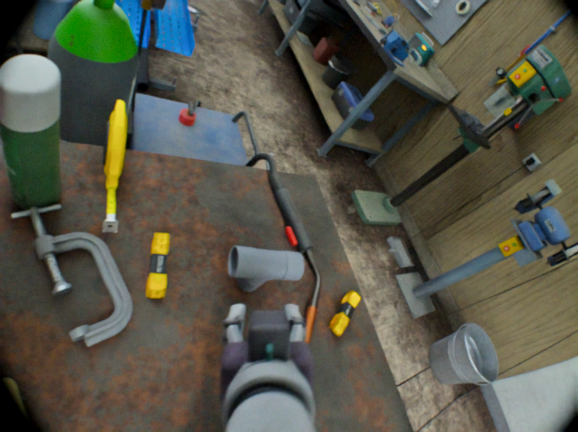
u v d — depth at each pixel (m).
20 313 0.294
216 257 0.481
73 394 0.286
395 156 2.717
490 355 1.818
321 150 2.452
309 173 2.248
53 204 0.374
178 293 0.417
